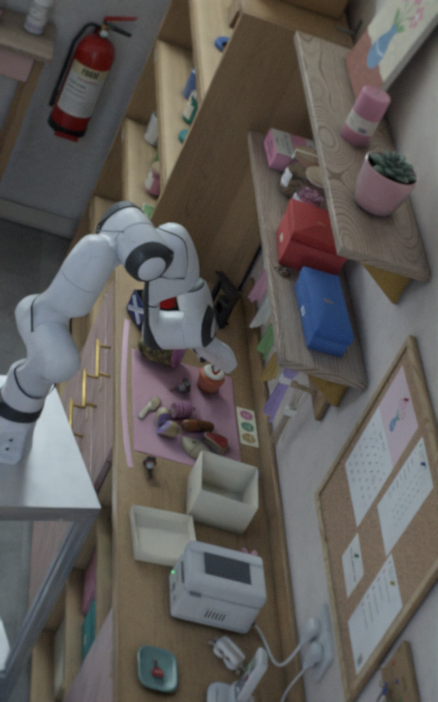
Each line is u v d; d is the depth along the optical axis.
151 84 5.410
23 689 4.389
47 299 3.659
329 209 3.474
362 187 3.466
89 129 5.963
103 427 4.210
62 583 4.015
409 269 3.374
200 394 4.221
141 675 3.341
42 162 6.041
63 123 5.755
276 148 4.181
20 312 3.756
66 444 3.999
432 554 2.985
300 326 3.640
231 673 3.466
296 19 4.307
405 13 3.882
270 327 4.169
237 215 4.596
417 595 2.985
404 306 3.493
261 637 3.584
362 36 4.067
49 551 4.434
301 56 4.030
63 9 5.656
